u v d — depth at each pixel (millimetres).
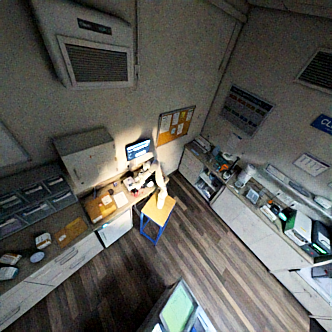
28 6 747
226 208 2801
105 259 2141
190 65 1776
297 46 1752
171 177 3569
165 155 2759
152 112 1795
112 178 1980
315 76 1714
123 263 2160
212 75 2263
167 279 2160
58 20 742
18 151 1053
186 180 3625
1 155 1007
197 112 2643
